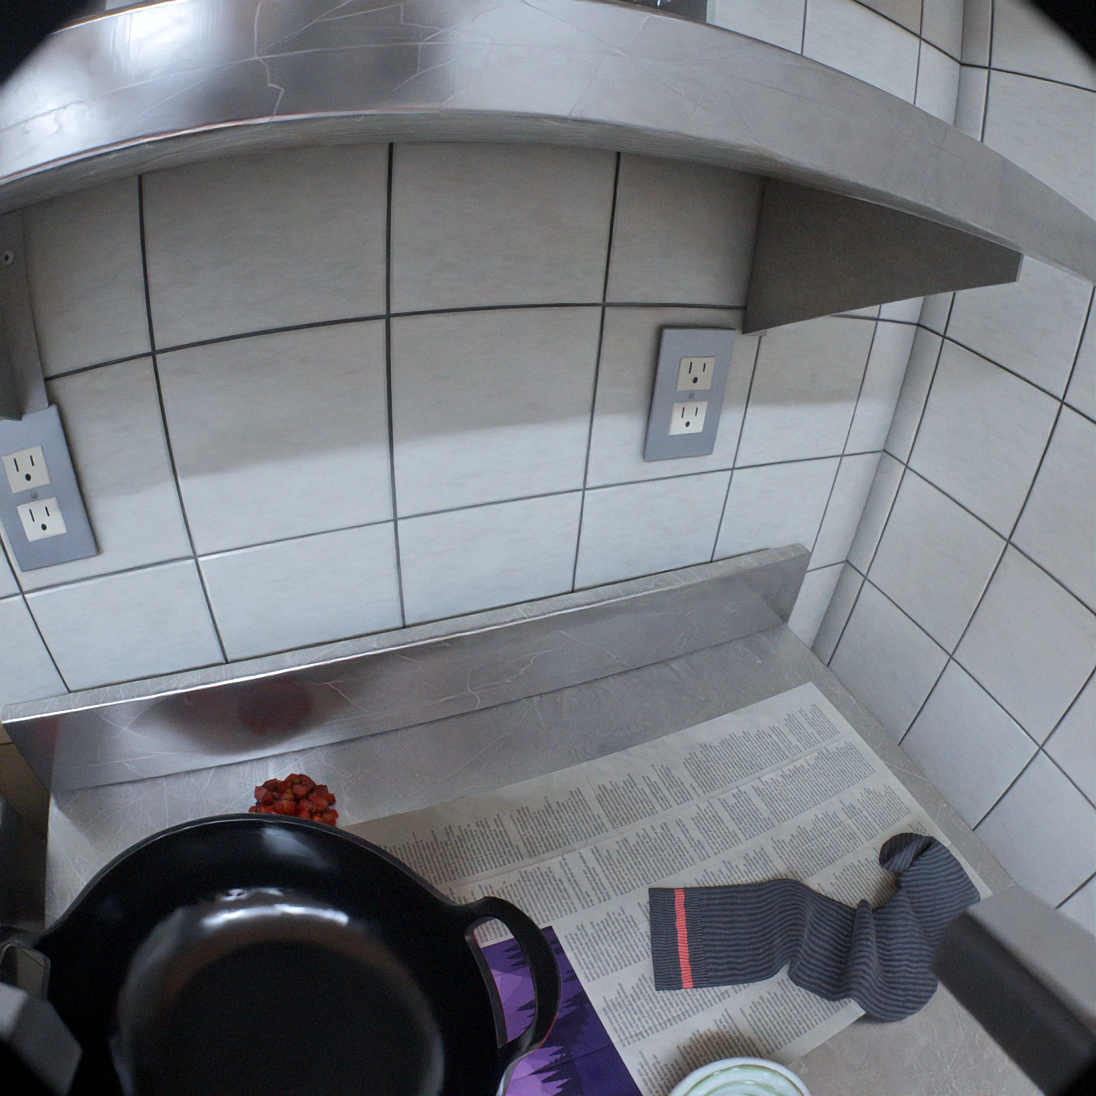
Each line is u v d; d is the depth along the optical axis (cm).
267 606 47.0
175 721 40.6
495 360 43.7
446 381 43.2
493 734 51.0
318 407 40.3
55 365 30.0
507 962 35.5
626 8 9.7
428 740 49.9
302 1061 27.1
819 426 60.7
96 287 28.9
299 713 45.1
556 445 49.9
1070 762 47.9
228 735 43.4
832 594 79.5
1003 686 56.1
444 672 48.7
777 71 11.5
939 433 59.7
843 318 54.1
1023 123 37.9
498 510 51.1
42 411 30.4
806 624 80.6
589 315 44.5
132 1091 20.8
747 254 46.3
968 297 51.7
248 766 45.4
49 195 18.1
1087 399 42.1
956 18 37.0
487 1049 25.5
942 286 31.4
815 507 67.7
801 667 59.8
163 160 14.5
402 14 8.4
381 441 43.7
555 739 51.2
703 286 46.6
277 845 33.7
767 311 46.4
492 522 51.5
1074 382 43.0
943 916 36.8
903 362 60.7
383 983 32.2
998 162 15.4
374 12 8.2
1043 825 50.8
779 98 12.0
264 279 33.9
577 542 56.9
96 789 40.4
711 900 39.5
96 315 29.9
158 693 38.9
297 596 47.7
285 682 43.0
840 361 56.9
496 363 43.9
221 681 40.8
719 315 48.8
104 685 43.8
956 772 62.8
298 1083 25.9
